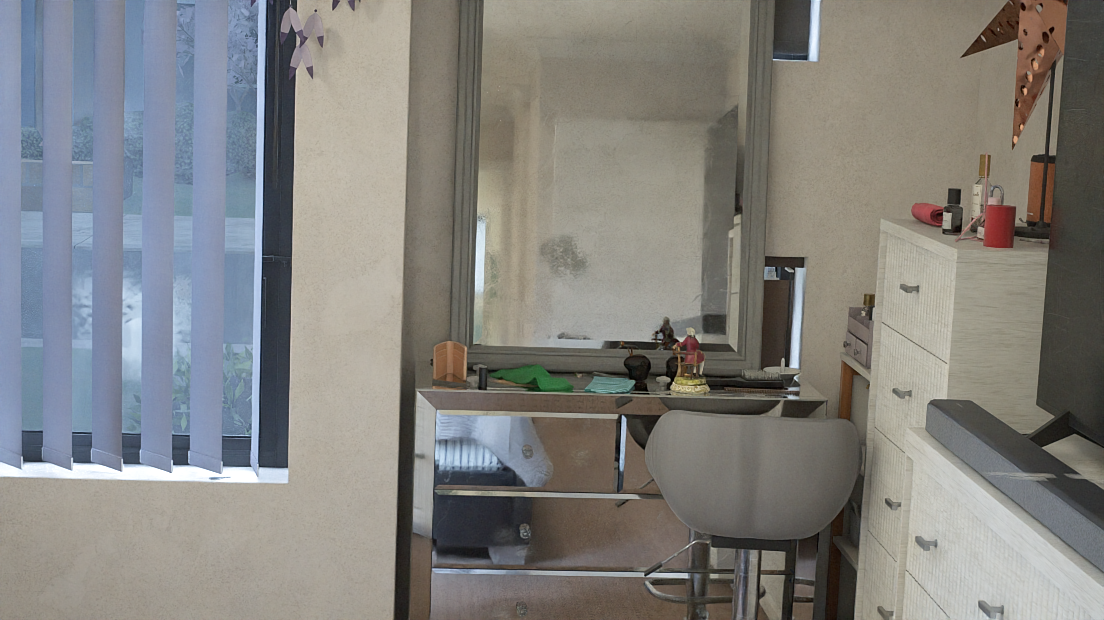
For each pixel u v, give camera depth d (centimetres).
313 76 416.1
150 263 427.5
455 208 474.8
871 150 490.1
